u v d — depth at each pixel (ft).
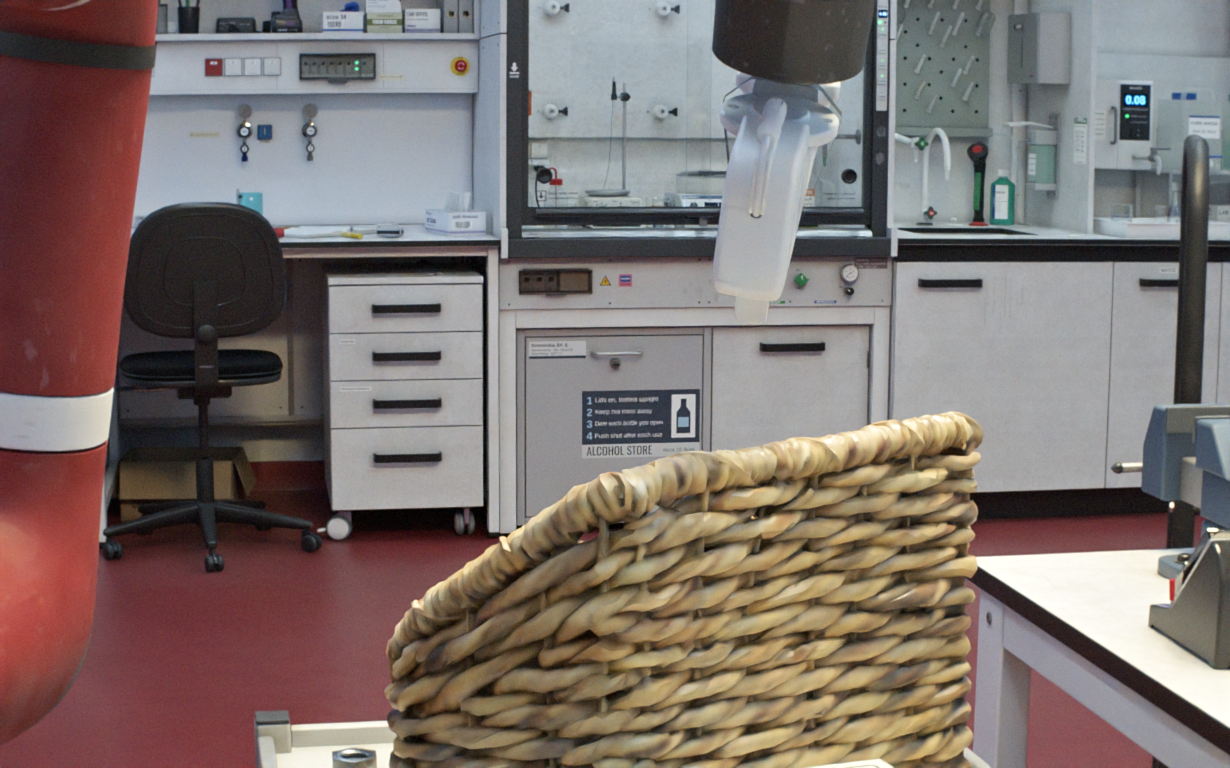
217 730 14.070
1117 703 5.025
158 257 18.422
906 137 22.150
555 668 3.669
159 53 20.893
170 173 21.676
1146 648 5.052
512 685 3.729
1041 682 15.397
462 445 20.174
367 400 19.941
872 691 4.131
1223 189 23.838
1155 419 6.123
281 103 21.774
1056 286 21.017
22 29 3.571
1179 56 23.492
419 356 19.837
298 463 22.781
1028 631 5.622
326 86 21.255
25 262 3.578
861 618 4.047
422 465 20.134
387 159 22.068
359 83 21.311
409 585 18.429
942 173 23.192
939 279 20.651
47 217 3.580
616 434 20.613
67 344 3.635
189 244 18.459
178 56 20.933
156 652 16.049
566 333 20.376
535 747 3.700
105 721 14.209
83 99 3.581
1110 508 21.755
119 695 14.850
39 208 3.574
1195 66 23.545
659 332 20.541
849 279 20.597
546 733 3.719
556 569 3.614
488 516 20.399
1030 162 22.446
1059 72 21.858
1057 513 21.652
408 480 20.132
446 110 22.100
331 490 20.081
